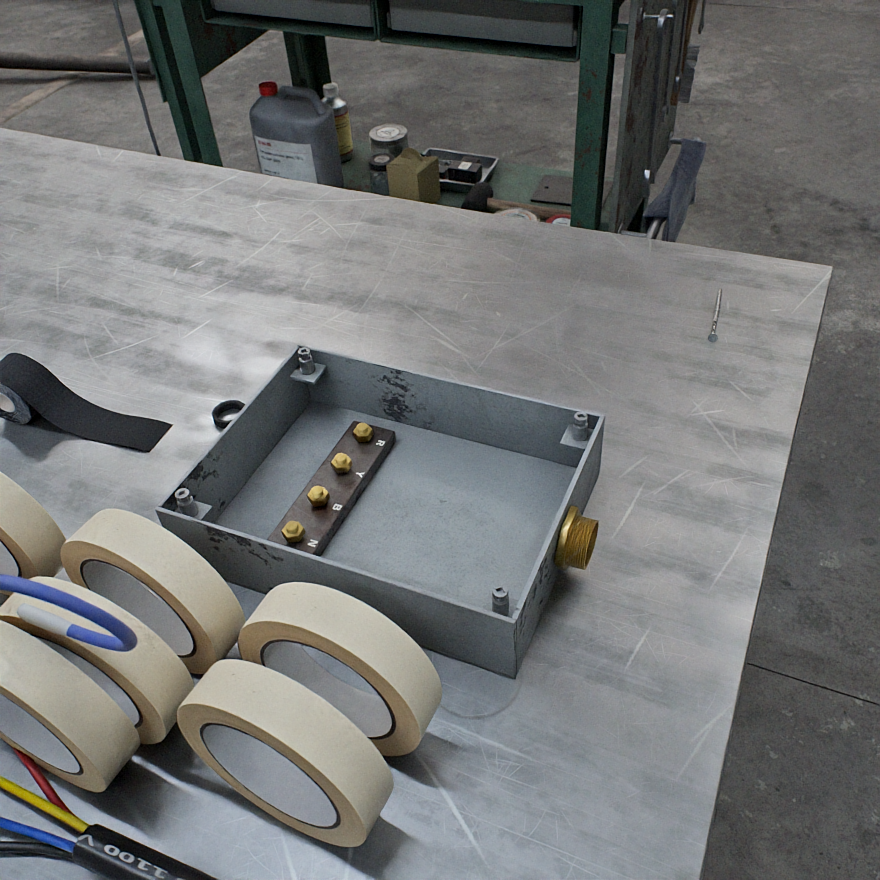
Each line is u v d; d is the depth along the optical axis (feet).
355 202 3.061
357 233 2.915
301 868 1.477
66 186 3.246
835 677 4.753
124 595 1.762
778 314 2.470
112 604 1.458
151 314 2.644
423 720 1.443
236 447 2.026
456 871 1.460
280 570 1.779
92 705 1.407
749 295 2.542
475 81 10.579
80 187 3.235
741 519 1.953
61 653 1.660
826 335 6.803
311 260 2.813
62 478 2.166
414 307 2.600
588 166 5.556
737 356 2.352
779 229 7.896
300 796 1.505
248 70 11.188
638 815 1.508
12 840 1.542
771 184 8.458
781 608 5.075
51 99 10.843
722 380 2.287
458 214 2.966
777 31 11.064
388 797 1.403
